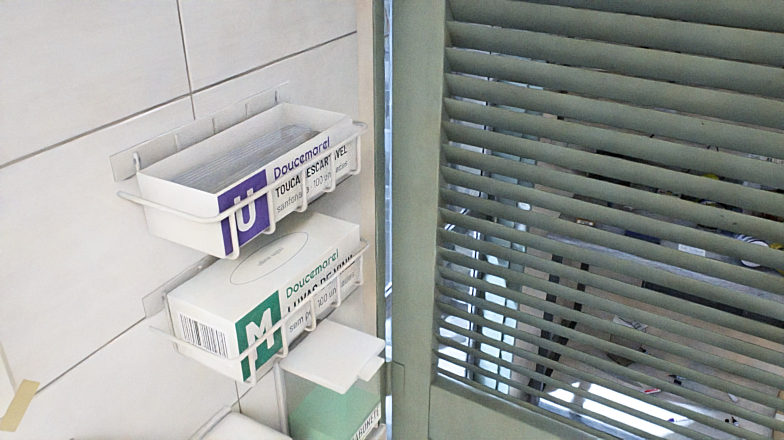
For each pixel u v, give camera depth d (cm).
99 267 56.8
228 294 63.6
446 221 104.5
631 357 96.7
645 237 197.3
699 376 91.1
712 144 78.6
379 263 108.5
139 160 57.2
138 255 60.5
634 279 269.1
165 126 59.7
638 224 86.8
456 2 86.4
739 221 79.4
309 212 78.6
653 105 80.4
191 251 66.9
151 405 66.9
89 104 52.0
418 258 107.5
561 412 233.1
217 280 65.7
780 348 250.7
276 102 72.6
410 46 91.6
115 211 56.9
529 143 89.3
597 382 101.6
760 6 68.6
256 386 83.7
